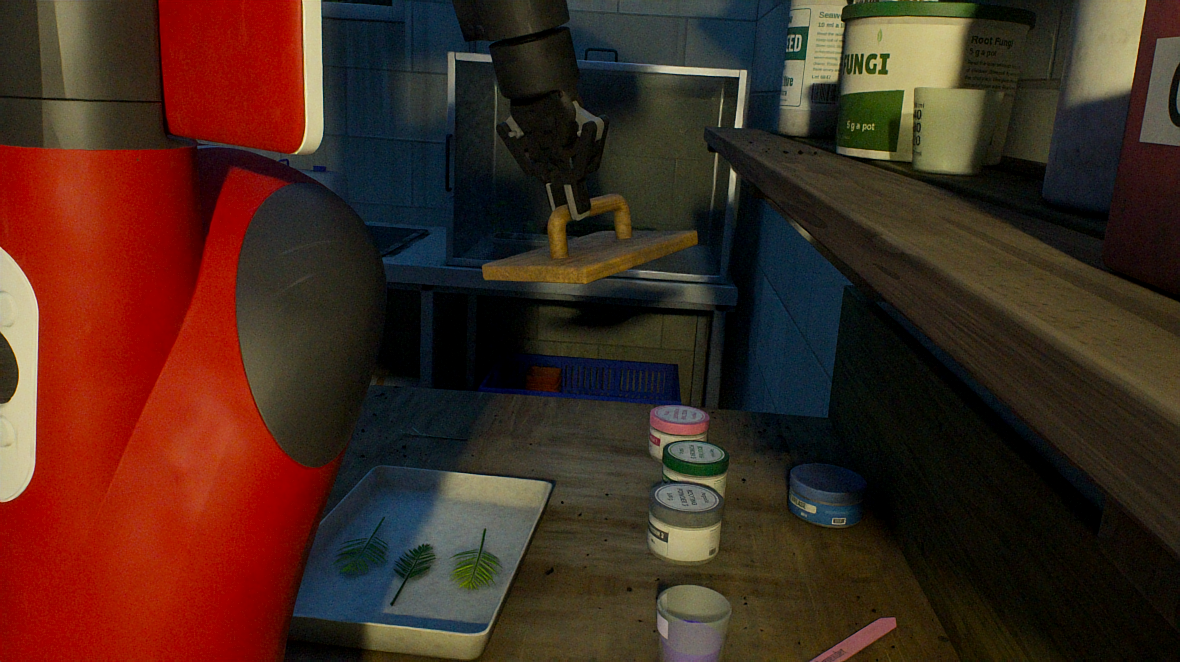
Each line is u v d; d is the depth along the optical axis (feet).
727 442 4.091
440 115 10.388
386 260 8.435
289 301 1.389
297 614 2.432
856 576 3.007
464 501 3.334
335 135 10.500
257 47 1.111
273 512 1.365
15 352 1.252
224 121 1.190
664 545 2.998
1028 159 2.558
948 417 2.804
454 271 8.280
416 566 2.853
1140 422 0.413
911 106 2.025
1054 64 2.431
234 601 1.357
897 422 3.329
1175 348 0.493
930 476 2.933
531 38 2.706
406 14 10.146
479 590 2.761
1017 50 2.032
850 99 2.139
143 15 1.218
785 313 6.533
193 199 1.348
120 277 1.257
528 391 8.984
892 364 3.443
